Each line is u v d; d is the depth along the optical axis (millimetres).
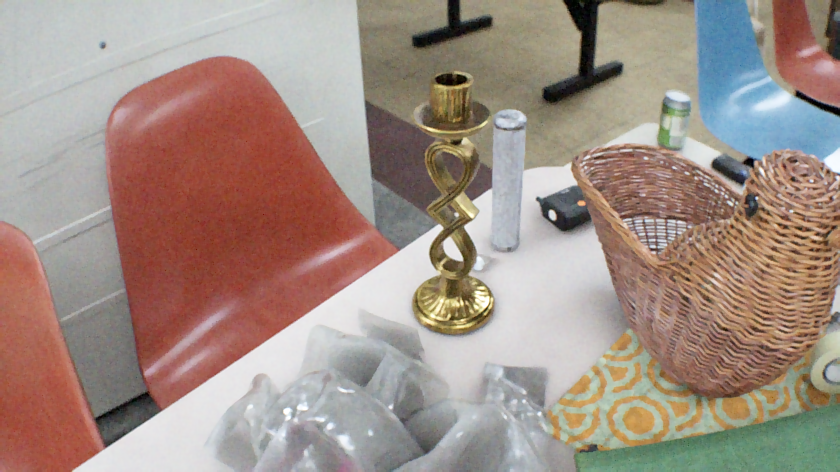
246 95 915
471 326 523
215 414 463
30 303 553
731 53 1521
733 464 326
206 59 877
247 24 967
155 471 417
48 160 843
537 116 2453
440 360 504
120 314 1044
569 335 518
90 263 964
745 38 1523
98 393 1077
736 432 345
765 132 1428
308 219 1027
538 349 508
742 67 1552
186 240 898
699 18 1349
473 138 2324
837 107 1614
